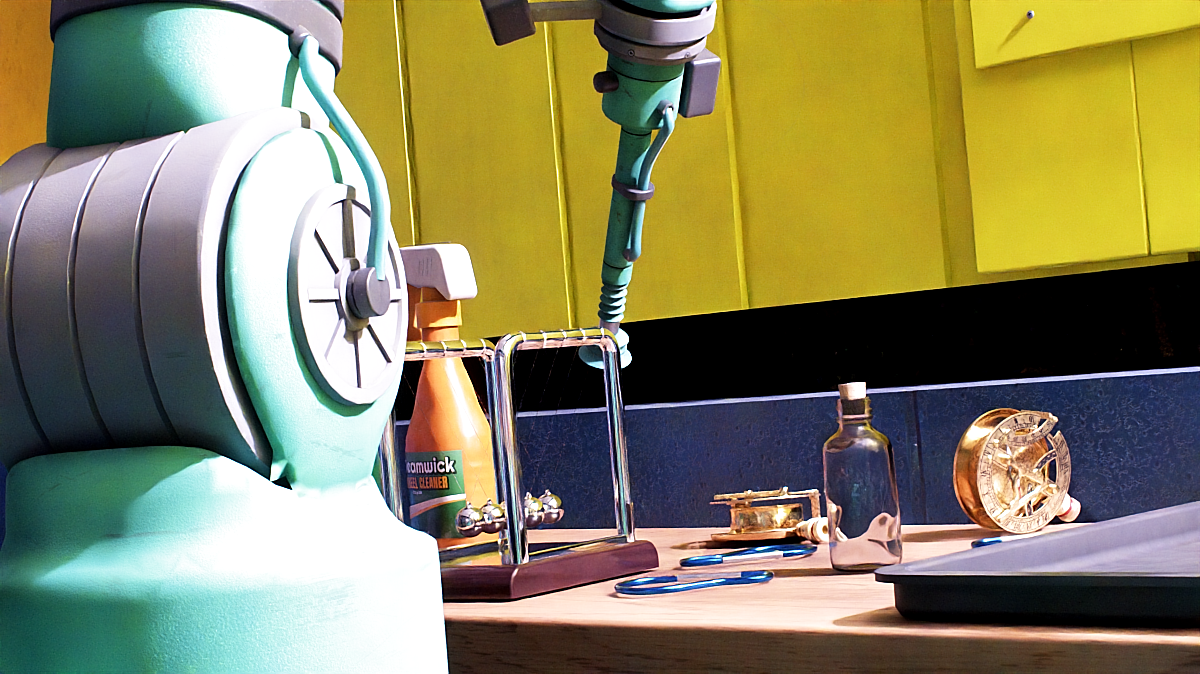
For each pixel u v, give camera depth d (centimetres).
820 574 116.4
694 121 173.7
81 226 63.2
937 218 157.0
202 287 61.1
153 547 61.5
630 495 125.5
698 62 120.3
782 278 167.9
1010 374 177.6
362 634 63.1
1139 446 131.0
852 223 162.6
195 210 61.7
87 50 65.9
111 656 60.7
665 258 176.8
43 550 62.8
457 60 194.1
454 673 111.8
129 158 64.4
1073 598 86.8
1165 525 110.8
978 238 151.3
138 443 63.7
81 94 65.9
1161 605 83.9
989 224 150.6
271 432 62.9
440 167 196.5
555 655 106.2
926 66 157.0
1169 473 129.6
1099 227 144.2
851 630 92.8
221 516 62.1
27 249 63.7
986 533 132.2
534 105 187.1
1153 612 84.2
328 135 68.4
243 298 61.6
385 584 64.0
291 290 62.8
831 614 98.2
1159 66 140.3
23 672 62.1
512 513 117.2
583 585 121.6
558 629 105.9
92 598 60.9
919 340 185.9
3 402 64.3
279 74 67.3
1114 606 85.5
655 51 116.4
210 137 63.7
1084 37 143.4
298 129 65.7
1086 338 173.8
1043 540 102.8
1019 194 148.7
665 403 175.2
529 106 187.5
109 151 65.3
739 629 97.4
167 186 62.6
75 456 63.8
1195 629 83.0
